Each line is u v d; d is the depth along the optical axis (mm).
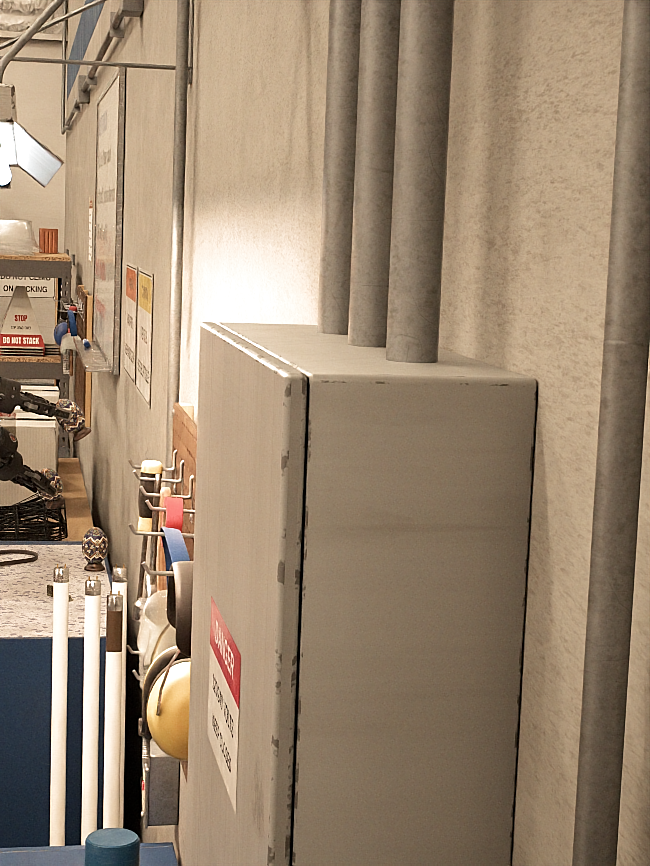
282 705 763
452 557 768
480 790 787
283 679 761
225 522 949
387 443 755
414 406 755
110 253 4267
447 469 762
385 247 918
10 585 3409
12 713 3007
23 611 3190
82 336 5790
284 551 753
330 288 1019
